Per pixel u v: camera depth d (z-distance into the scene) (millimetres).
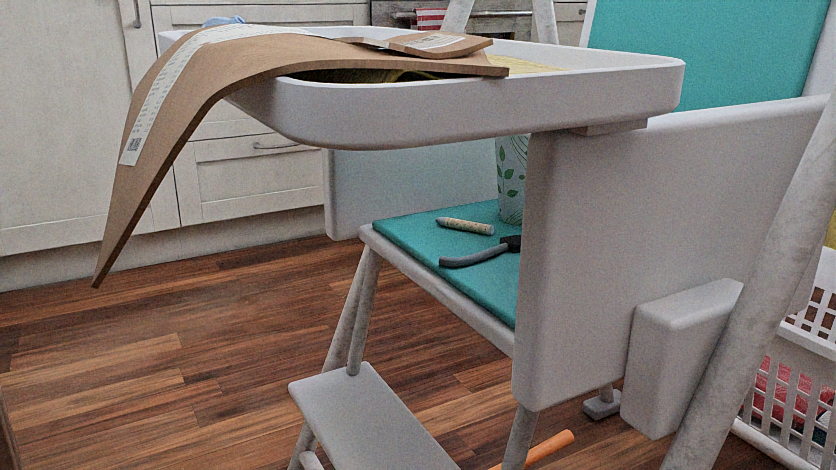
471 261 605
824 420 1054
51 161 1574
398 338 1443
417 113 274
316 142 276
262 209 1877
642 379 452
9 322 1509
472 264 610
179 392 1246
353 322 875
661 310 438
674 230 446
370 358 1363
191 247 1870
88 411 1189
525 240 406
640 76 333
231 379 1289
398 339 1438
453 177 792
